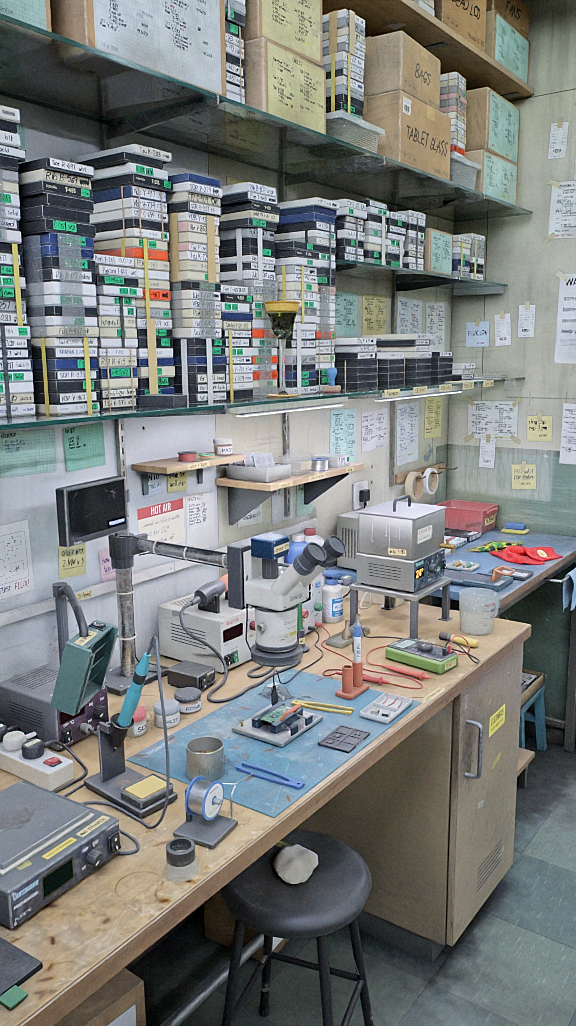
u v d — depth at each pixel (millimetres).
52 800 1166
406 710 1602
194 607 1861
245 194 1724
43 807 1149
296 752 1439
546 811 2619
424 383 2409
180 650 1856
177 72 1414
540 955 1999
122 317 1464
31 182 1295
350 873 1570
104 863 1135
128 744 1480
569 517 2900
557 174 2735
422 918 1959
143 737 1506
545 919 2124
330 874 1568
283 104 1673
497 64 2461
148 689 1720
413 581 1980
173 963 1986
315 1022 1807
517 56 2602
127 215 1487
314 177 2070
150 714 1601
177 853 1090
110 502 1564
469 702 1848
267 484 1942
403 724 1547
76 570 1708
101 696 1520
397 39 2028
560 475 2894
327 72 1910
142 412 1405
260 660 1473
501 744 2055
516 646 2021
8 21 1124
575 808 2635
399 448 2813
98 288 1417
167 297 1569
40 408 1375
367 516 2025
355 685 1690
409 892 1969
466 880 1953
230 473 2019
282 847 1655
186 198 1537
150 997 1882
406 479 2803
